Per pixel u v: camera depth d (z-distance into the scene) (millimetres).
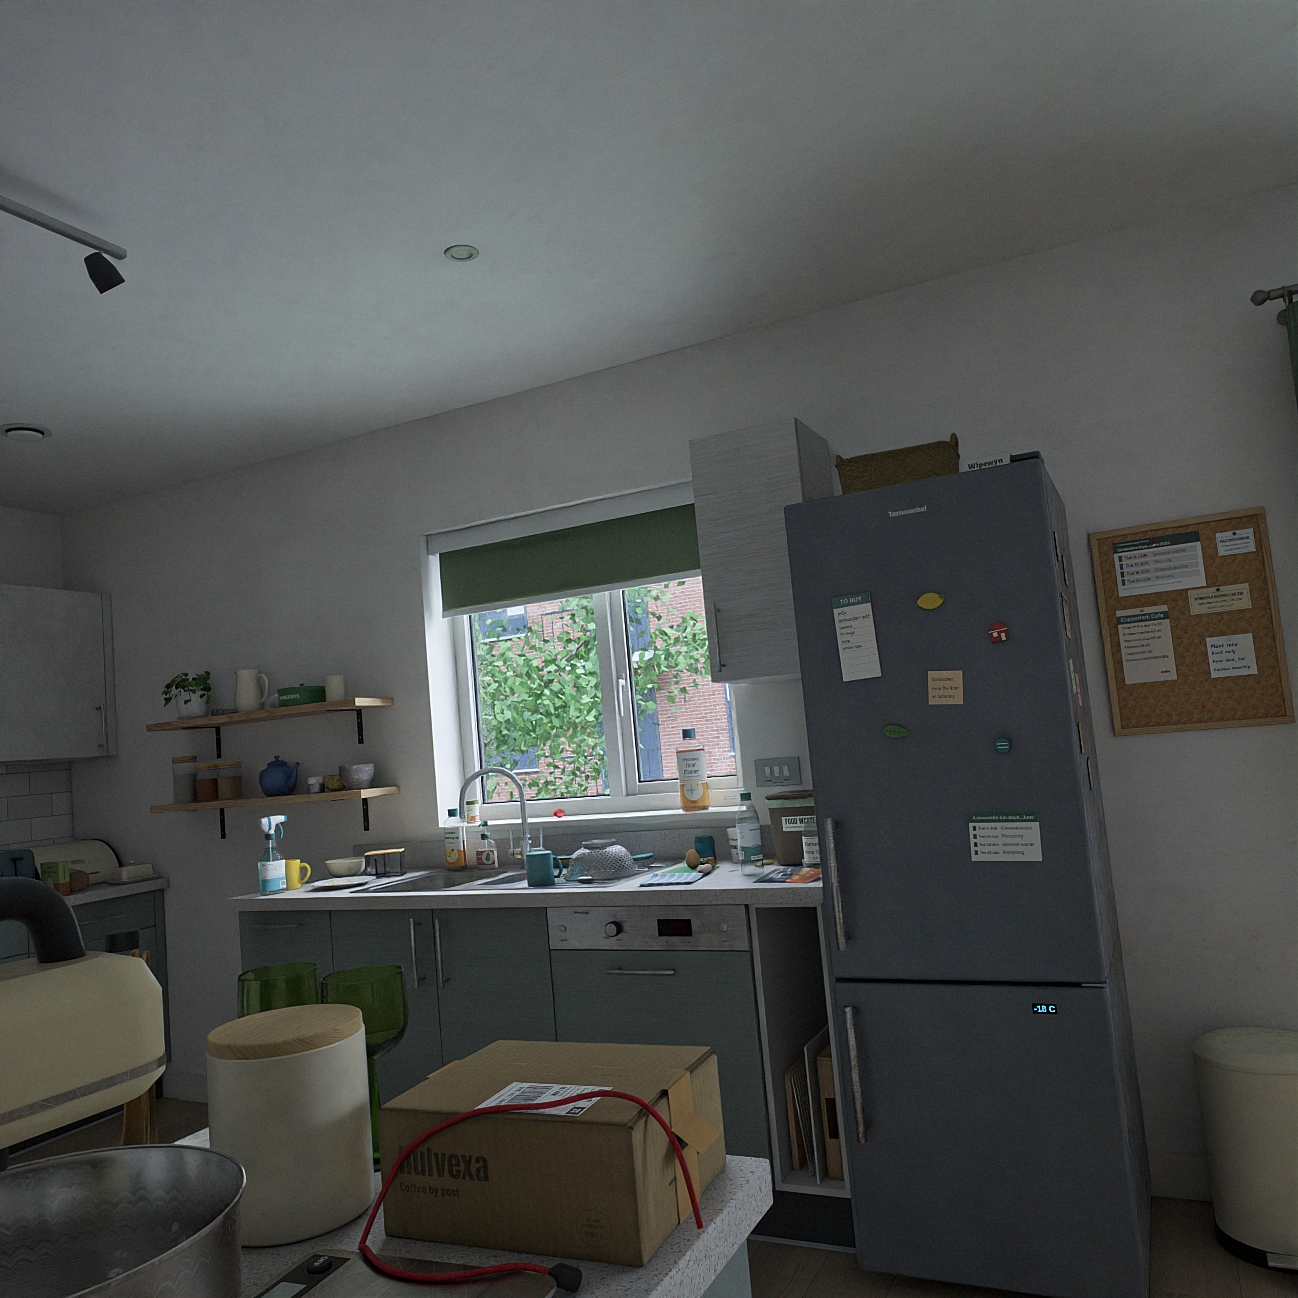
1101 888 2403
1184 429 2802
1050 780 2275
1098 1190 2199
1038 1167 2253
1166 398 2824
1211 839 2733
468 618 4049
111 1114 4190
